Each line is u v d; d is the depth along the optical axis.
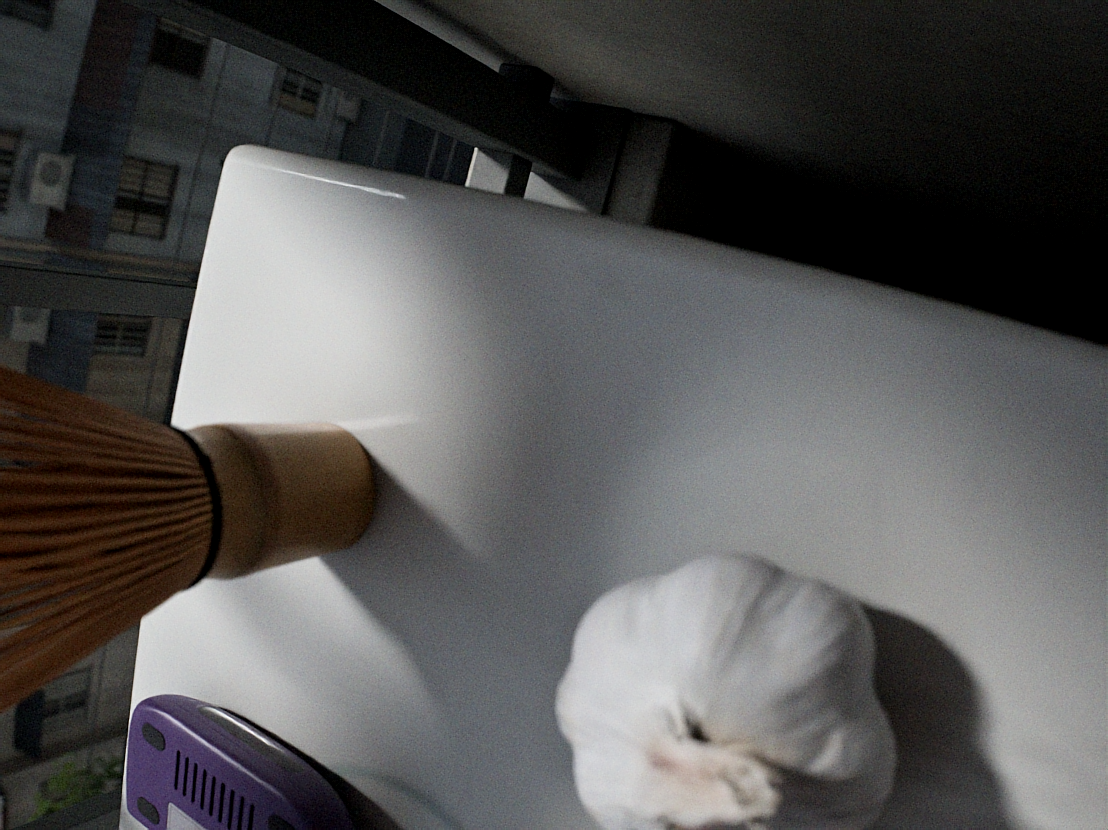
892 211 0.552
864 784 0.106
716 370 0.147
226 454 0.150
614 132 0.476
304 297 0.191
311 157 0.195
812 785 0.103
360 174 0.185
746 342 0.145
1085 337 0.829
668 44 0.328
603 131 0.479
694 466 0.149
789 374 0.141
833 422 0.138
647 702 0.109
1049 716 0.121
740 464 0.145
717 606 0.112
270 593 0.197
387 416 0.180
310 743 0.192
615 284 0.156
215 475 0.145
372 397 0.182
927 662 0.130
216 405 0.205
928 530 0.131
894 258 0.798
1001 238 0.522
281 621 0.196
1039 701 0.122
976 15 0.212
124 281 0.268
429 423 0.175
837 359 0.137
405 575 0.178
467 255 0.171
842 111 0.351
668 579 0.123
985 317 0.129
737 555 0.123
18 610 0.135
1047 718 0.121
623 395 0.155
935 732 0.130
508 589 0.167
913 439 0.132
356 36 0.310
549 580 0.162
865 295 0.136
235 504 0.147
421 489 0.176
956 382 0.129
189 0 0.245
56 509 0.123
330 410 0.187
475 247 0.170
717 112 0.421
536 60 0.412
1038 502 0.123
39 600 0.139
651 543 0.153
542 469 0.163
